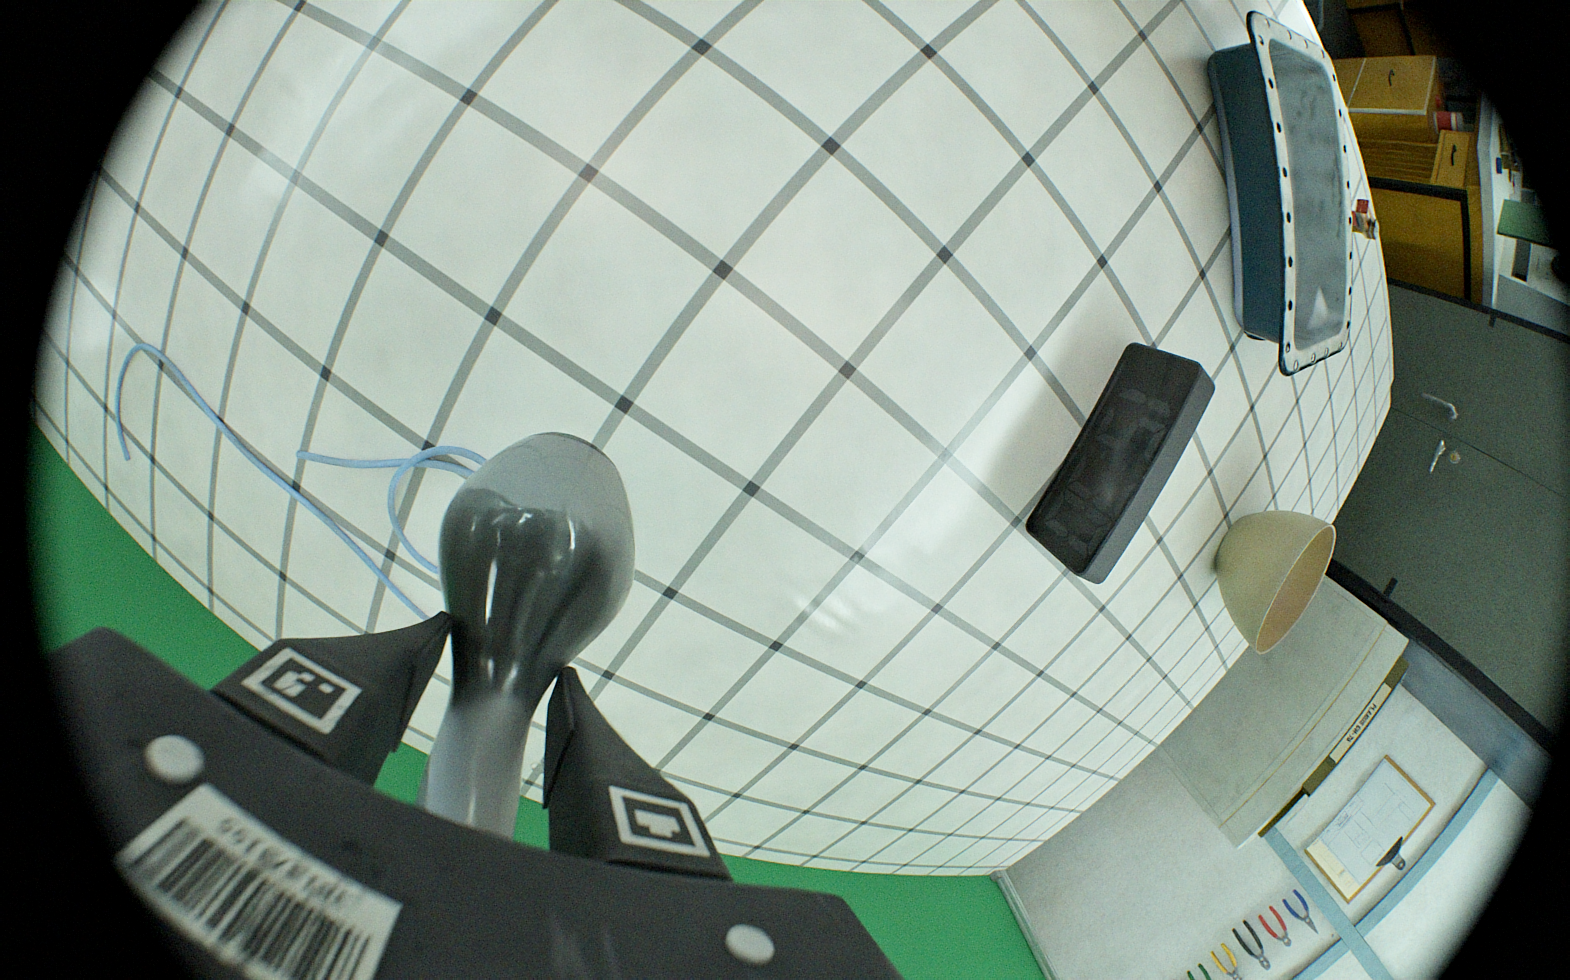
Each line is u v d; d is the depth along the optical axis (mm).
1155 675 587
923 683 450
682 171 235
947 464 352
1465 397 506
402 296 220
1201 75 247
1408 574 576
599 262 247
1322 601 718
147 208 101
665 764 426
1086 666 516
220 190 133
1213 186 296
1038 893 1213
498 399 263
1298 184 284
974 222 281
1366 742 674
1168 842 1010
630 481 305
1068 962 974
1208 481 441
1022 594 430
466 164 200
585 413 281
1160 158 279
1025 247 295
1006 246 292
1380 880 433
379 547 277
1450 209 460
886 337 303
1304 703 657
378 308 218
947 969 520
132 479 169
